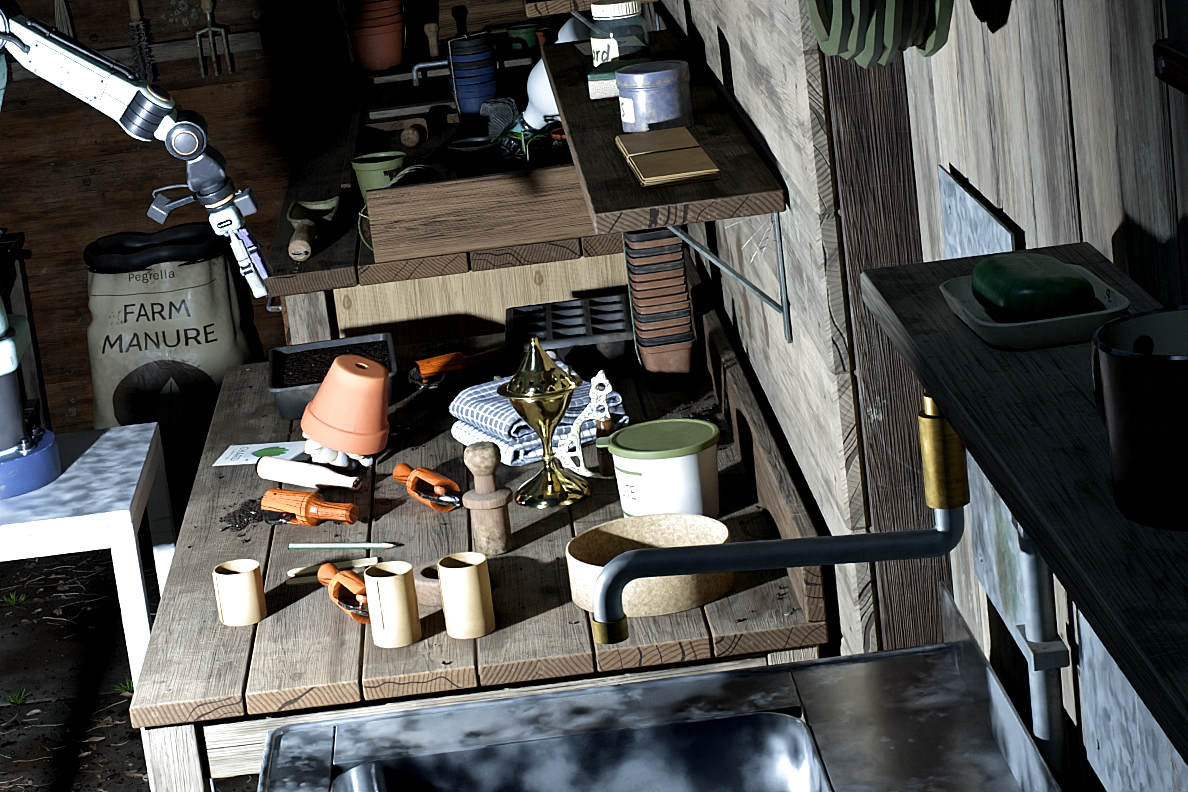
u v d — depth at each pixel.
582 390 3.283
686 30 3.547
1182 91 1.347
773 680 2.245
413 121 4.958
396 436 3.399
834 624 2.637
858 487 2.430
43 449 3.225
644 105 2.929
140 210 6.453
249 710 2.594
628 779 2.189
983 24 1.969
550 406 3.028
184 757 2.613
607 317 3.685
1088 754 1.859
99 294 6.171
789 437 2.862
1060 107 1.730
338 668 2.627
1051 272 1.447
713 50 3.186
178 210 6.453
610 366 3.604
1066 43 1.712
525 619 2.698
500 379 3.329
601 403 3.038
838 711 2.162
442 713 2.267
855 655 2.265
